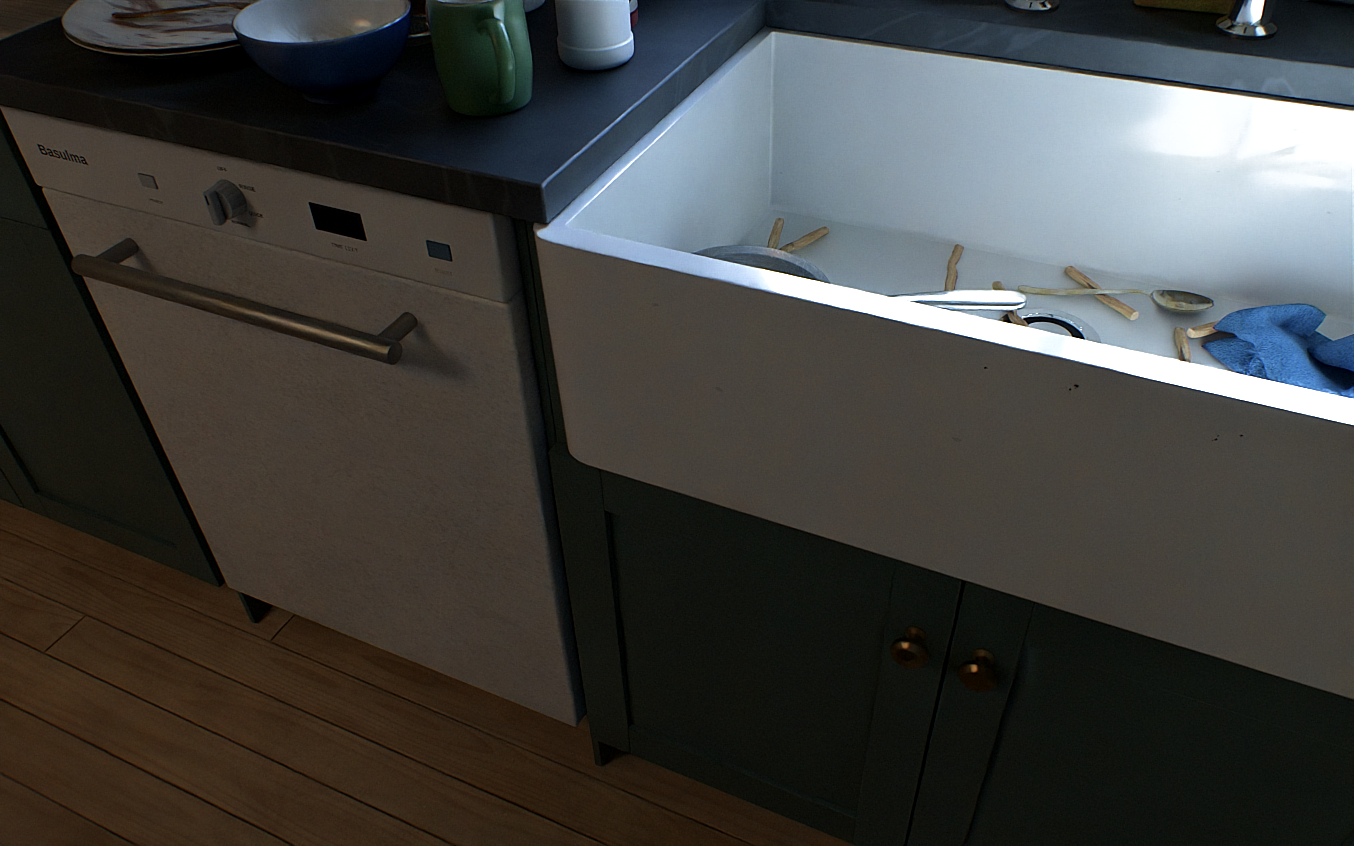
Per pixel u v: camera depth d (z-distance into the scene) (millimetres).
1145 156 1029
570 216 817
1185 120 994
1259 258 1040
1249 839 933
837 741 1116
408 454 1121
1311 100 944
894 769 1088
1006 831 1084
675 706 1214
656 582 1083
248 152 899
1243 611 722
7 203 1160
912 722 1027
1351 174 960
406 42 908
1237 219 1027
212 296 1004
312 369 1102
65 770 1432
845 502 824
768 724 1154
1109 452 689
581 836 1340
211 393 1220
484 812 1369
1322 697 791
